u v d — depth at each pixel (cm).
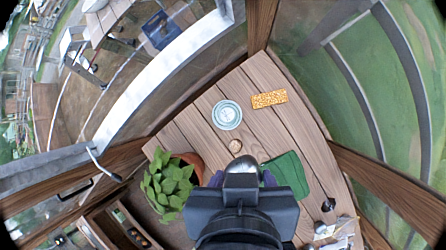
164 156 36.6
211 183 19.8
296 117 47.1
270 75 46.7
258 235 8.9
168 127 53.4
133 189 155.7
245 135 50.0
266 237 8.8
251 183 12.8
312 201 49.2
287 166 47.6
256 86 47.9
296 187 47.7
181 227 152.4
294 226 11.2
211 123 51.0
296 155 47.7
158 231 160.0
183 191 32.8
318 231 44.4
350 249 48.7
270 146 49.3
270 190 14.9
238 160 23.5
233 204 12.3
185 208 12.4
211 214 11.9
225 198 12.3
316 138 46.8
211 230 8.9
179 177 32.8
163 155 37.0
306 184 47.7
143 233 133.0
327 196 48.2
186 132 52.6
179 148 53.7
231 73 48.3
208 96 50.2
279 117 47.9
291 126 47.6
